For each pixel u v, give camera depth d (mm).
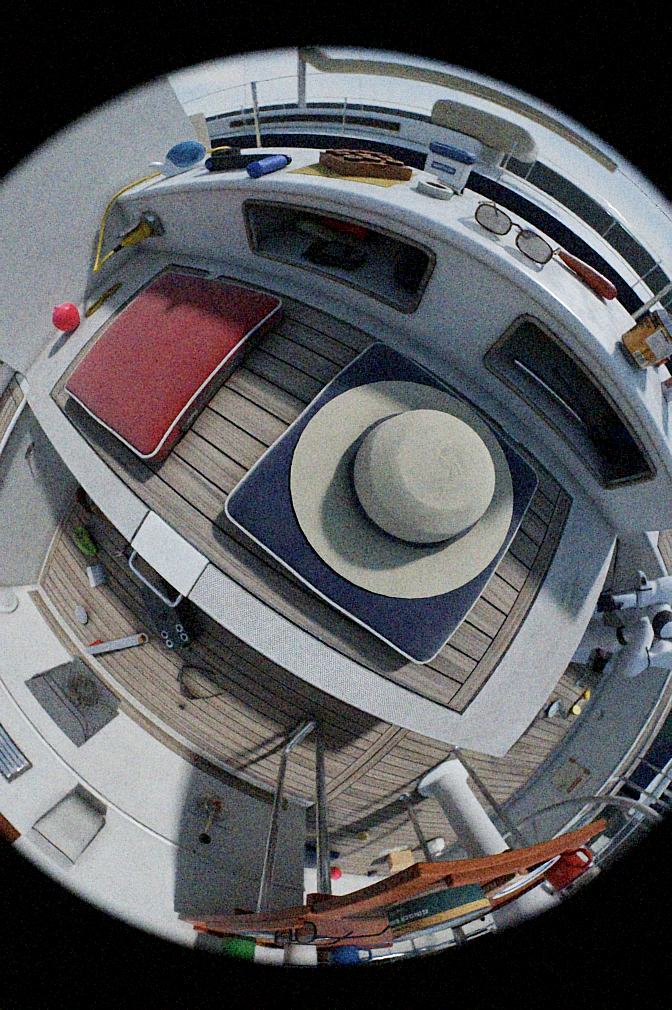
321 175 213
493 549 337
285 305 445
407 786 690
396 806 670
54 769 214
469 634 376
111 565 777
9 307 226
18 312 266
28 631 533
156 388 357
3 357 304
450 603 330
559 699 746
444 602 329
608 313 203
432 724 352
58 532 779
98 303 451
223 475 397
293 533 337
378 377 368
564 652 372
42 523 696
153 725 671
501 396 420
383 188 209
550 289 189
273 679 753
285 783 685
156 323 376
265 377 421
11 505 514
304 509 336
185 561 379
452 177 543
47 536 746
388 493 268
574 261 187
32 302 290
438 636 325
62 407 406
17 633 476
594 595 389
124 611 758
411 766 708
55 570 757
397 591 326
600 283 184
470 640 375
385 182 214
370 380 367
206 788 538
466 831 353
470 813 425
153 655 742
